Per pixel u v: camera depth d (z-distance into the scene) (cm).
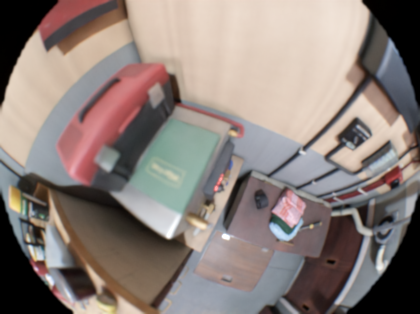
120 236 33.0
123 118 22.6
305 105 28.7
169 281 24.1
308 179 56.3
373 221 22.0
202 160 30.6
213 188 35.1
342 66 13.9
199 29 23.8
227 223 73.4
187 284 65.4
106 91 22.9
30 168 10.4
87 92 26.4
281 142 46.1
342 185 43.2
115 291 9.2
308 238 52.2
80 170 15.4
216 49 27.7
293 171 57.7
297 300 34.0
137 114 26.0
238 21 18.8
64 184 25.4
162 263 32.0
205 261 76.4
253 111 40.9
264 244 54.6
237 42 23.8
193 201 30.1
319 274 39.7
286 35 16.9
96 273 10.4
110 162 21.9
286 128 39.3
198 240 52.0
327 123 28.1
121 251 25.0
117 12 17.3
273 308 42.5
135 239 38.3
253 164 71.8
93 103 19.7
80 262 10.2
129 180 30.1
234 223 61.5
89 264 11.2
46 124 15.4
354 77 13.3
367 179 27.4
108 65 28.8
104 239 24.4
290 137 41.5
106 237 26.2
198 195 33.3
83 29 12.0
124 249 27.1
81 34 12.7
